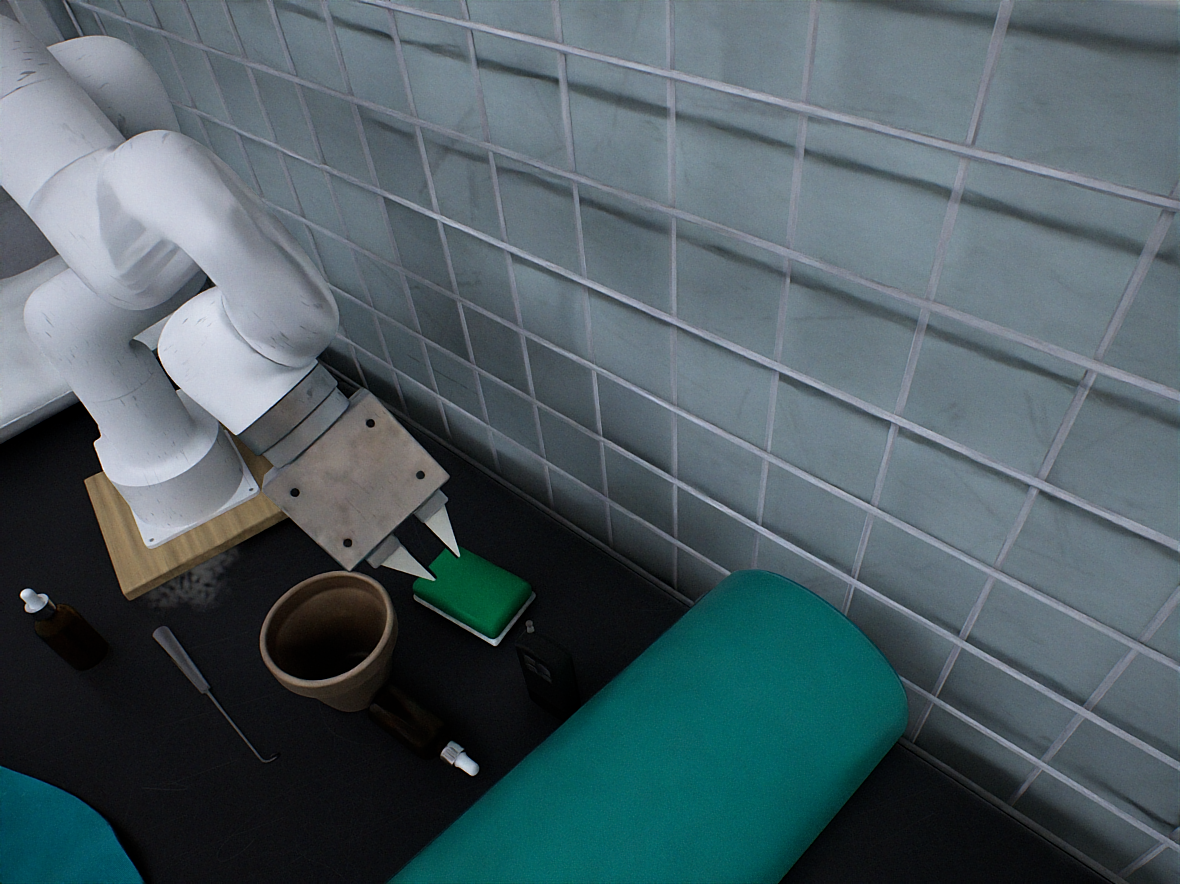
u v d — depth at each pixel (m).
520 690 0.736
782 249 0.546
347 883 0.632
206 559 0.864
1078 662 0.682
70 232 0.500
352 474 0.573
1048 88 0.443
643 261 0.752
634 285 0.781
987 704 0.797
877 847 0.617
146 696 0.761
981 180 0.498
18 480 0.979
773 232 0.631
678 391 0.835
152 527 0.878
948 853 0.610
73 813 0.681
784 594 0.667
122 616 0.827
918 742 0.922
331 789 0.685
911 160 0.520
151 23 1.152
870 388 0.659
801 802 0.583
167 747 0.724
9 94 0.479
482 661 0.759
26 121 0.482
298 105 1.009
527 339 0.974
